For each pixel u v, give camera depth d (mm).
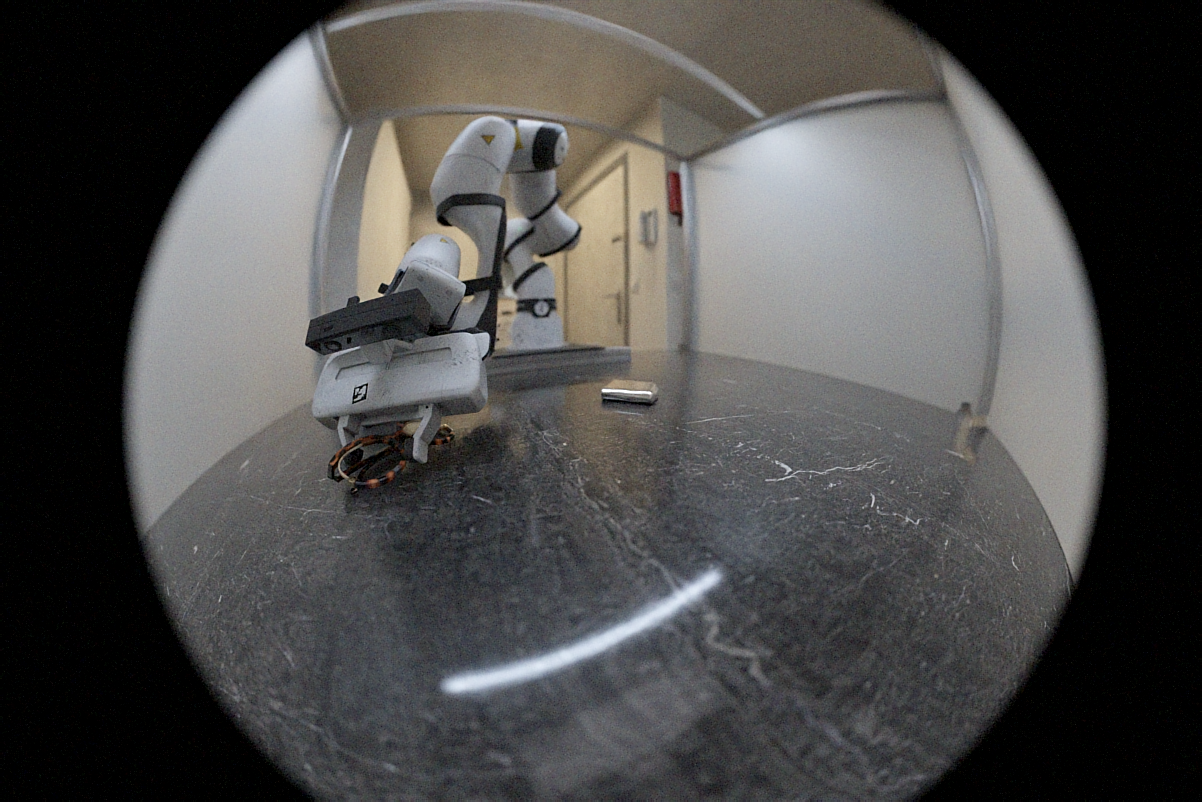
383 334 166
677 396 417
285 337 332
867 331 553
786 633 74
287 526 93
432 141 1067
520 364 652
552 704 55
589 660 73
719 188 848
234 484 97
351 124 262
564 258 2439
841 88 399
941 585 57
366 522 125
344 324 143
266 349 261
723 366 736
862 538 112
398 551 110
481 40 342
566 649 77
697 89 824
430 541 123
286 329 332
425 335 247
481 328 358
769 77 564
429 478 185
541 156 335
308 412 352
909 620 52
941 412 341
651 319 1527
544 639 81
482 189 281
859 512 134
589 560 123
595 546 133
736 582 105
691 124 1097
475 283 340
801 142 485
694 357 919
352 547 102
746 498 167
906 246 368
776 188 650
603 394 391
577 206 2054
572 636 83
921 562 77
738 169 739
